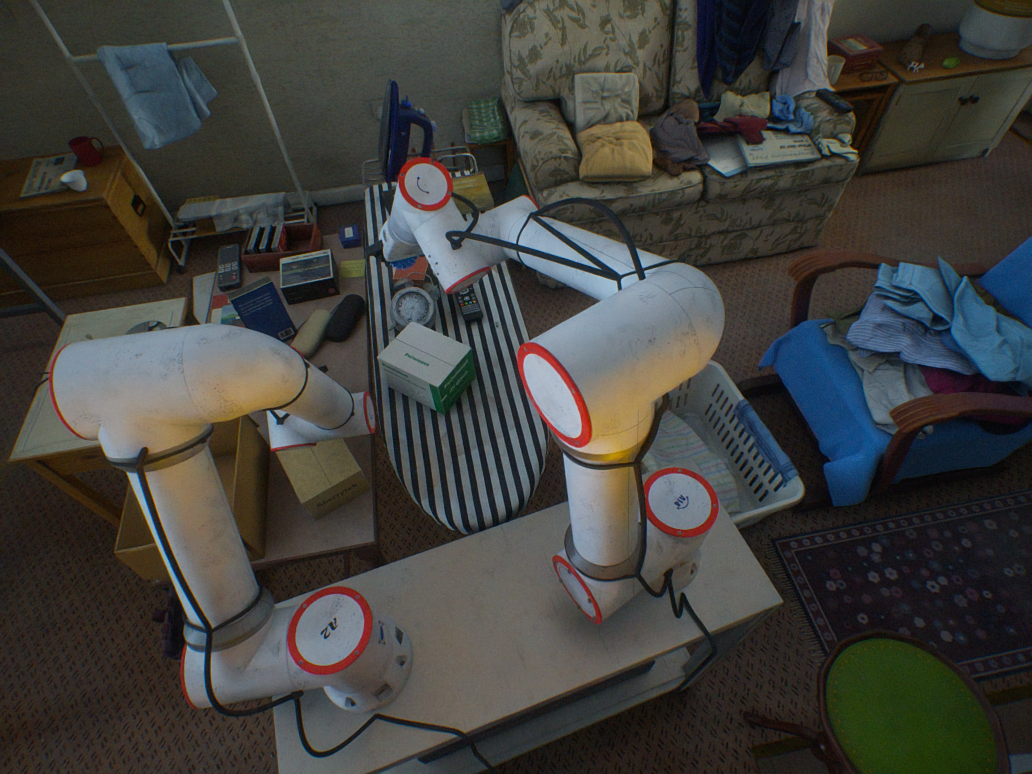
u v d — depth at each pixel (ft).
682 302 1.812
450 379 3.987
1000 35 8.459
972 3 8.677
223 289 5.310
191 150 9.000
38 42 7.561
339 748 2.772
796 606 5.682
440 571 3.426
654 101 8.096
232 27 7.815
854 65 8.613
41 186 7.867
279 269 5.472
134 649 5.731
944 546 5.951
